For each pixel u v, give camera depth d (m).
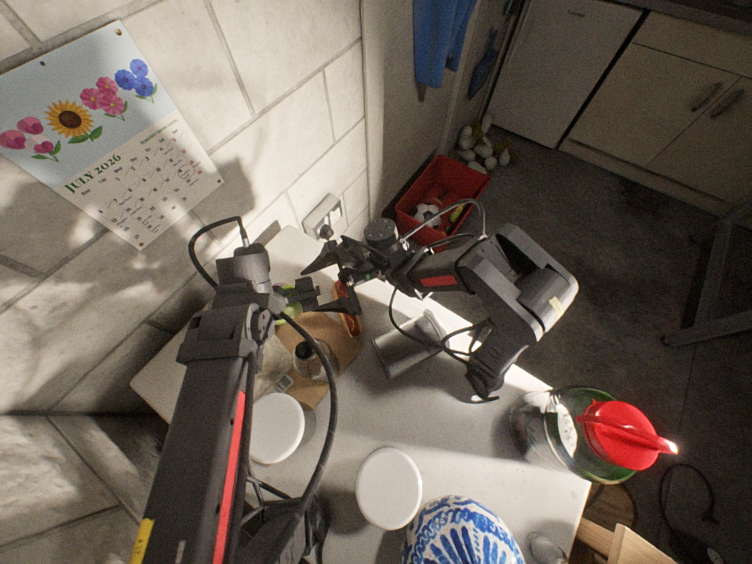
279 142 0.721
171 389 0.641
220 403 0.262
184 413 0.257
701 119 1.570
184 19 0.440
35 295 0.461
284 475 0.573
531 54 1.770
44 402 0.561
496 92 2.047
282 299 0.485
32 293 0.456
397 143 1.370
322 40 0.672
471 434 0.605
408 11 0.932
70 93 0.379
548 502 0.556
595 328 1.571
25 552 0.357
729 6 1.292
